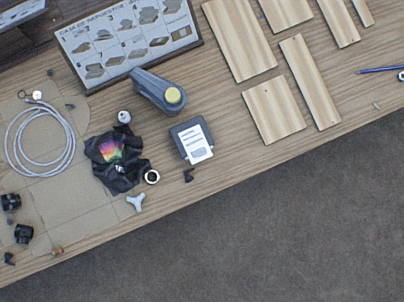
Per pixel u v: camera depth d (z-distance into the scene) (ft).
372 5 7.015
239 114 6.939
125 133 6.724
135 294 9.354
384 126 9.508
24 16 6.047
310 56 6.925
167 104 6.172
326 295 9.360
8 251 6.845
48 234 6.849
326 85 6.960
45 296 9.346
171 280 9.368
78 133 6.913
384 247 9.403
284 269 9.382
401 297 9.360
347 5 7.014
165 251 9.392
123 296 9.351
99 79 6.805
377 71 6.946
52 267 9.372
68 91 6.948
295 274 9.378
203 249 9.396
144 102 6.943
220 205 9.433
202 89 6.953
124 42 6.503
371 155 9.482
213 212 9.427
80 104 6.930
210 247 9.398
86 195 6.874
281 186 9.452
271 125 6.880
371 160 9.478
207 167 6.905
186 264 9.382
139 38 6.539
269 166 6.908
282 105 6.893
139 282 9.364
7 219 6.830
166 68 6.965
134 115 6.935
